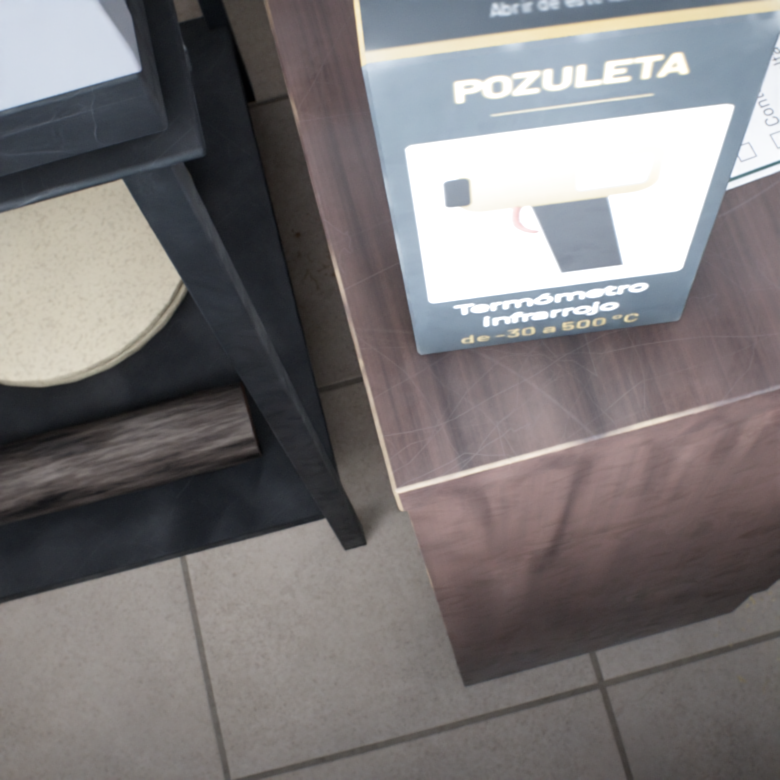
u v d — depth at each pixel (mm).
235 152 1296
